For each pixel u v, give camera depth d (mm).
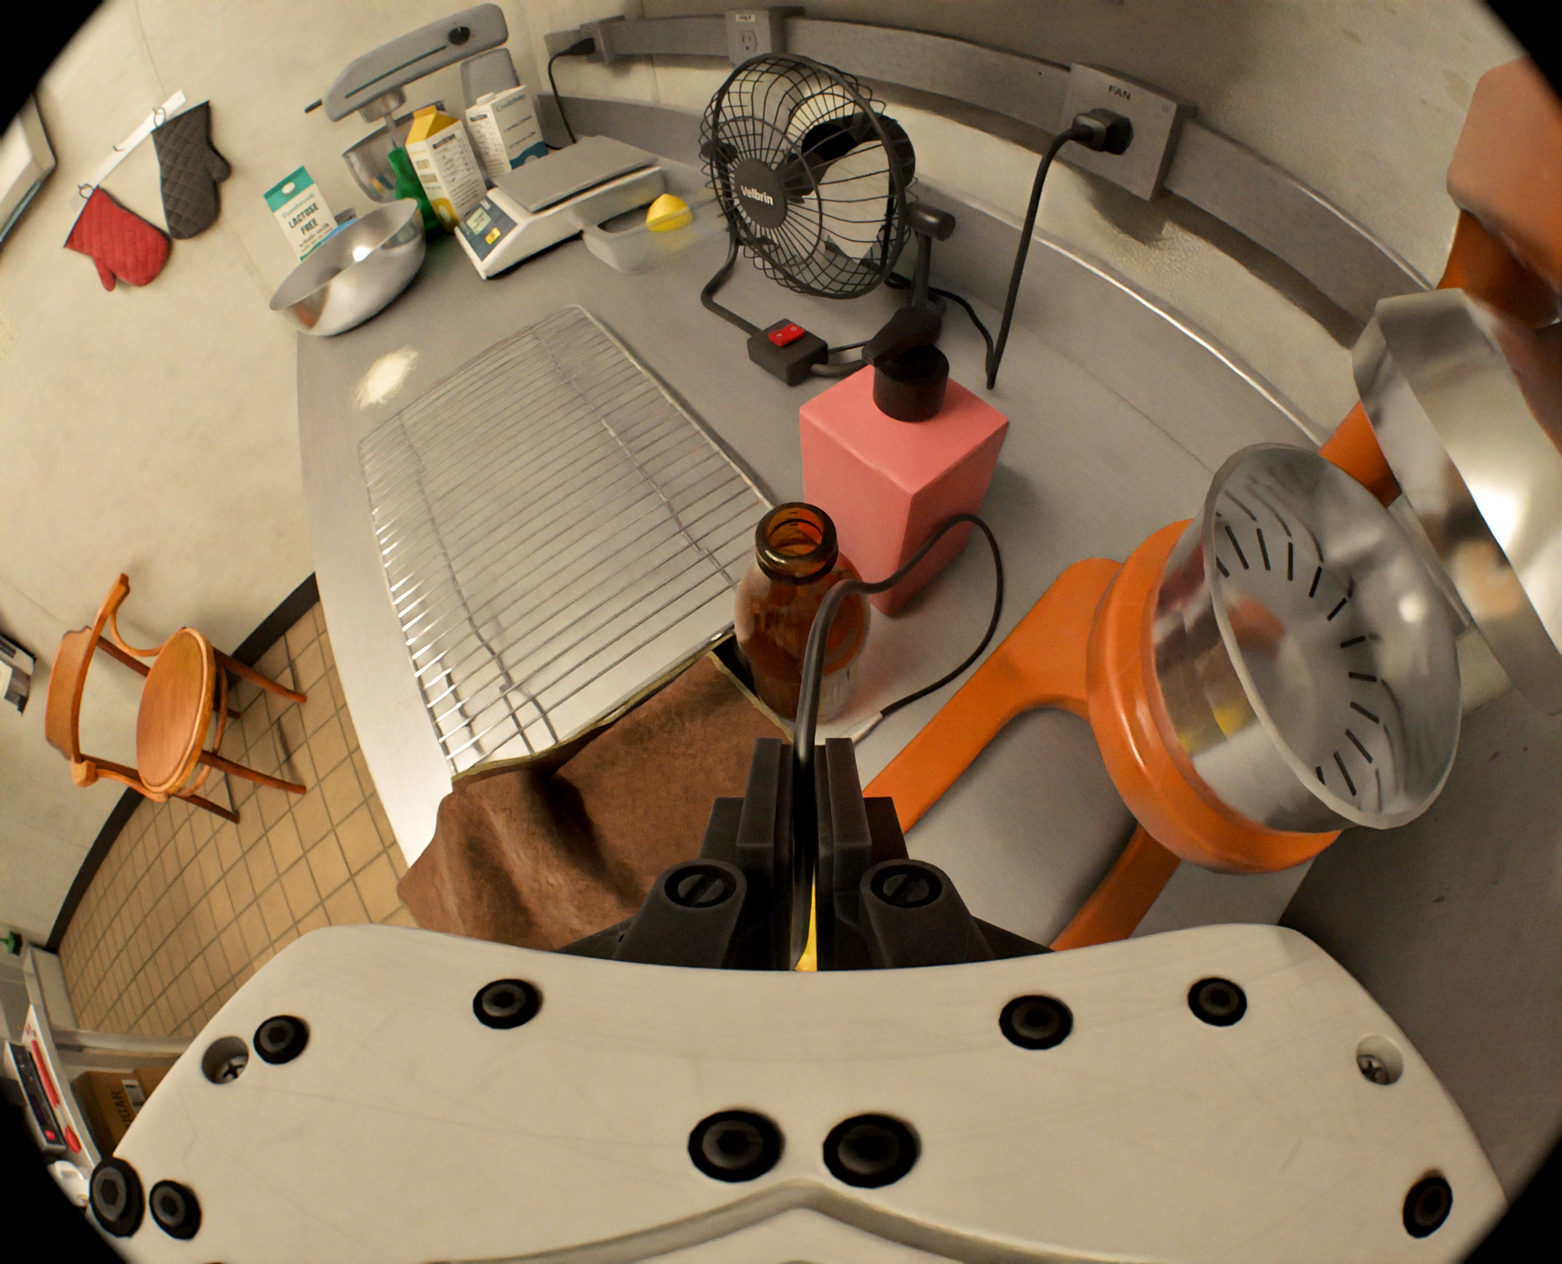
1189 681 118
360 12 431
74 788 833
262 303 798
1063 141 242
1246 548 149
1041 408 436
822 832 79
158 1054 698
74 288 319
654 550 392
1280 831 108
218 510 1021
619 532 367
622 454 433
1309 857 116
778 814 84
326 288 488
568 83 796
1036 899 282
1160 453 413
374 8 446
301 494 1220
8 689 430
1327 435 297
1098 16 210
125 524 772
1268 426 328
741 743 323
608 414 417
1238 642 134
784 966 80
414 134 515
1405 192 130
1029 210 283
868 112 277
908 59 337
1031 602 360
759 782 92
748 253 559
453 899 260
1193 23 163
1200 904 267
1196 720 117
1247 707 97
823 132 389
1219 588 105
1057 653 317
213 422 873
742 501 405
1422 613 106
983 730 301
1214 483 117
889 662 348
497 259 561
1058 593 333
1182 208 290
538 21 672
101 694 878
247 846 1125
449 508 424
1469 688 246
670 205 570
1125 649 148
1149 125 232
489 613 378
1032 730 324
